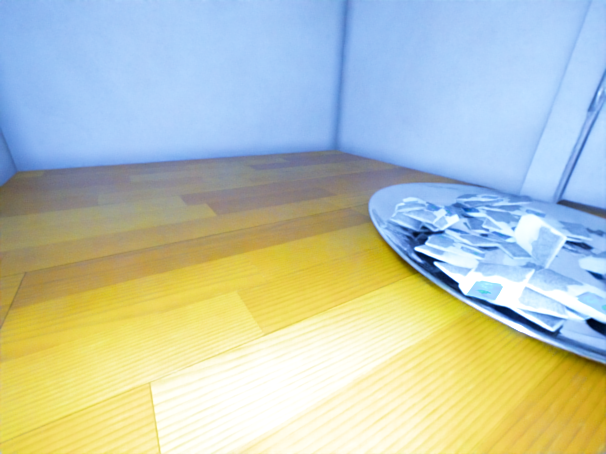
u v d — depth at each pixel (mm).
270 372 195
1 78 588
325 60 948
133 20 661
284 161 864
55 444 151
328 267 320
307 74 933
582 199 531
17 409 166
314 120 1011
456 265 309
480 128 653
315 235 396
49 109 643
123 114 718
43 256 321
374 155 942
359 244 375
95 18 628
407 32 760
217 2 733
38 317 235
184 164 779
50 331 221
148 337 219
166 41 708
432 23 699
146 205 480
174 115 777
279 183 635
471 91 654
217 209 474
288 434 159
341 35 944
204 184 607
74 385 181
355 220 451
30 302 251
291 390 183
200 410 170
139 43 682
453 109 697
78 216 428
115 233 380
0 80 589
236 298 265
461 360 209
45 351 204
